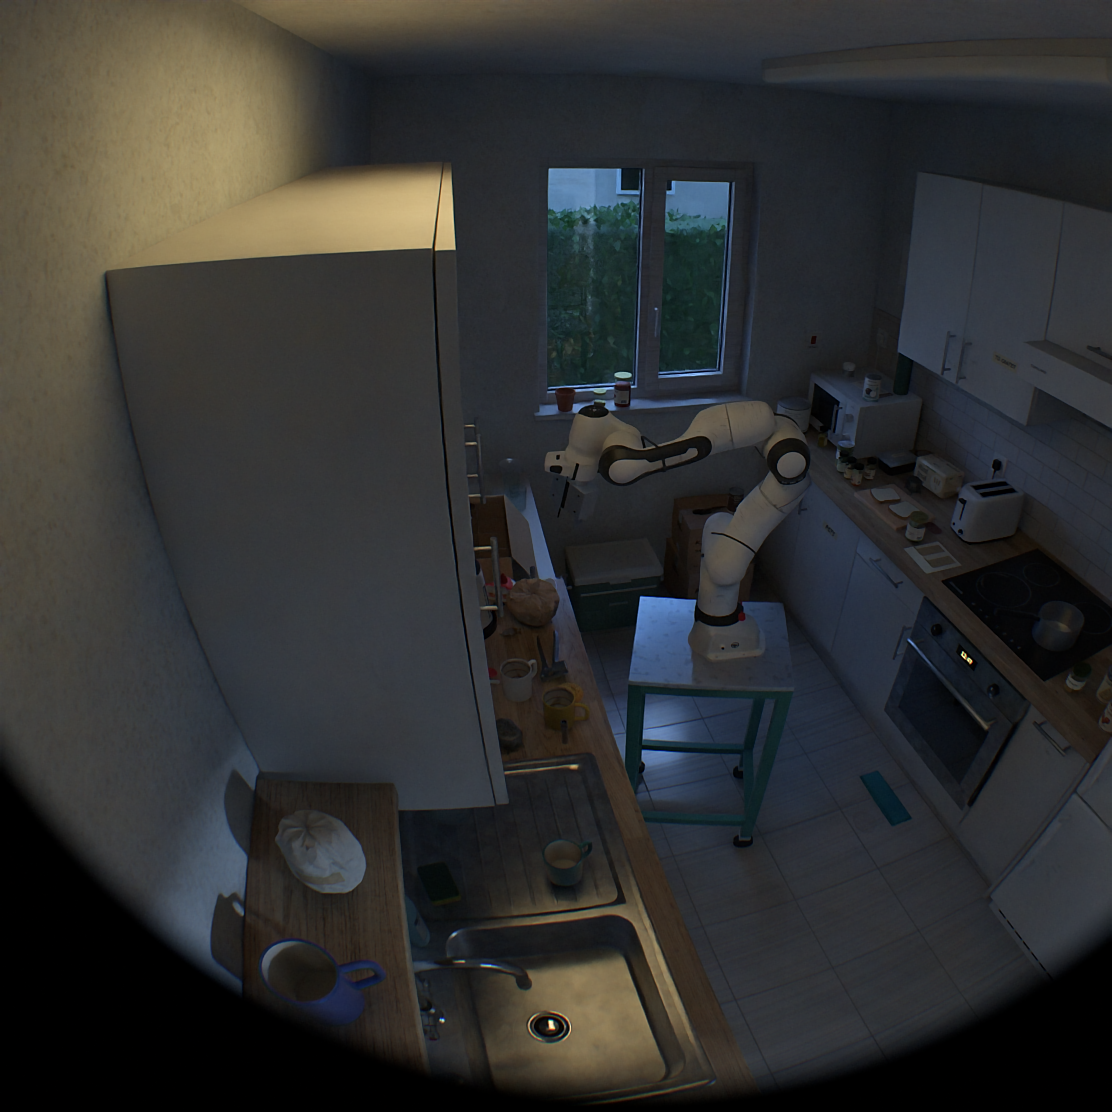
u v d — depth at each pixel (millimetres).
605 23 1275
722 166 3129
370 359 566
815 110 3062
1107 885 1006
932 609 2061
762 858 1895
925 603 2102
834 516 2804
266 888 484
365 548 614
